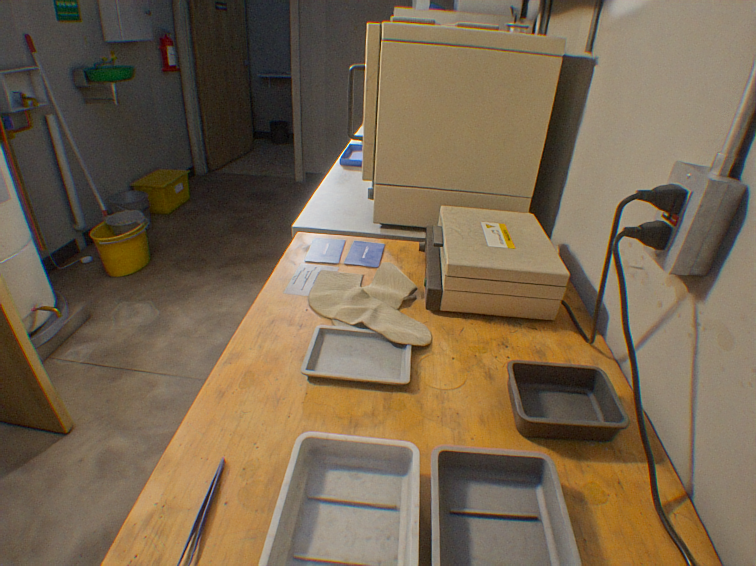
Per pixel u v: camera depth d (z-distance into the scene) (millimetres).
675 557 371
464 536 385
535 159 885
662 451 483
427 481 438
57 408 1367
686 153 498
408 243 937
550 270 658
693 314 465
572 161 883
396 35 781
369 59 810
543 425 477
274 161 4589
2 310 1129
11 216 1526
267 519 390
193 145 3882
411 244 934
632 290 606
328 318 679
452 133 870
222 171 4188
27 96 2037
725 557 363
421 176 923
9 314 1151
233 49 4128
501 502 418
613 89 707
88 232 2660
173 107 3520
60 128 2315
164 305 2164
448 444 482
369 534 382
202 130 4090
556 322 709
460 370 592
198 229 2985
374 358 599
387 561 361
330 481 428
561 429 479
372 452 444
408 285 746
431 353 621
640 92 615
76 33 2314
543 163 1082
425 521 400
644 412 542
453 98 834
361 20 3272
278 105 5261
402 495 419
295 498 404
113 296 2199
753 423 359
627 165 647
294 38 3359
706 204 405
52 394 1342
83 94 2461
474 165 902
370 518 396
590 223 772
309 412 510
